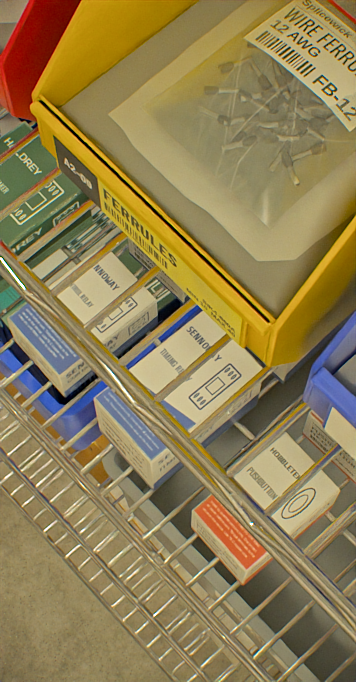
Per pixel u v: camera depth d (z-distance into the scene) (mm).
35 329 863
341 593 483
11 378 897
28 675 1762
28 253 537
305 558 488
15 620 1791
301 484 499
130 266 1205
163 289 923
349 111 477
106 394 813
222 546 804
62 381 861
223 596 840
